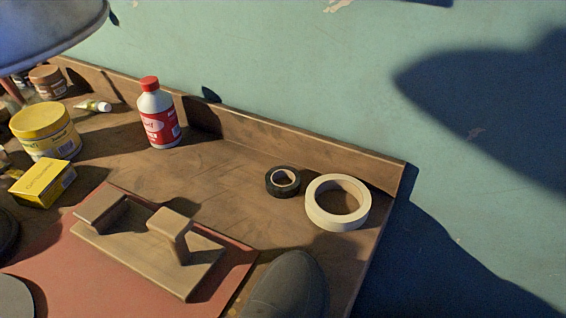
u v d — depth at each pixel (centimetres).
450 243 59.9
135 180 61.6
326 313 42.7
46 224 54.5
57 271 47.9
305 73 53.2
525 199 47.9
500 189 48.9
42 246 51.0
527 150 43.7
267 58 55.0
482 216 53.3
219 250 48.7
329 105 54.7
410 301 76.2
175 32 61.2
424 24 40.8
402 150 53.2
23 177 57.5
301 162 63.2
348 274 47.7
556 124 40.1
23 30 19.9
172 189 59.9
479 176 49.4
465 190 51.9
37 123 60.4
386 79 47.4
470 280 63.0
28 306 43.3
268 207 56.7
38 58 20.5
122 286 46.2
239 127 65.7
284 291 38.9
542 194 46.2
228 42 56.8
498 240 54.5
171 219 42.0
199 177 62.0
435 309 73.5
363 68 48.1
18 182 56.6
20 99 69.0
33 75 77.9
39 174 58.0
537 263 53.4
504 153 45.5
